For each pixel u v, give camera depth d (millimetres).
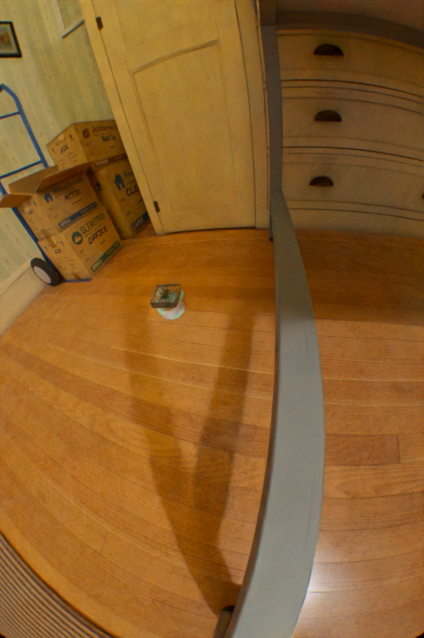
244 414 329
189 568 156
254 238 782
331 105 387
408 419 235
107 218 856
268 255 672
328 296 485
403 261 522
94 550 170
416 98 233
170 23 252
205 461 282
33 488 244
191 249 810
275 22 180
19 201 497
